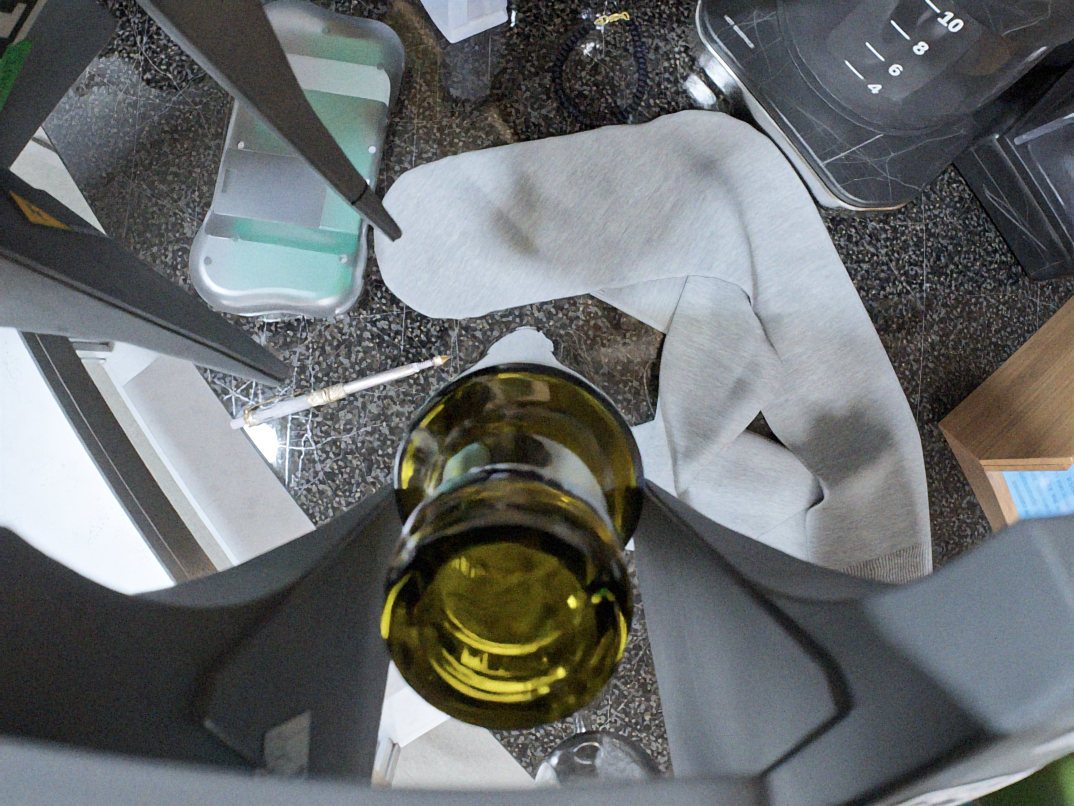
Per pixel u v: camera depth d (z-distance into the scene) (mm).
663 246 384
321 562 86
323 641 84
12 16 88
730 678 82
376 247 373
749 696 75
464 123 377
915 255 402
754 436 385
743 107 377
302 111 105
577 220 378
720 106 389
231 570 80
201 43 86
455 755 1303
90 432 343
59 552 330
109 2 355
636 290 385
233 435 1008
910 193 363
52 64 109
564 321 385
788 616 67
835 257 395
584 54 381
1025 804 344
